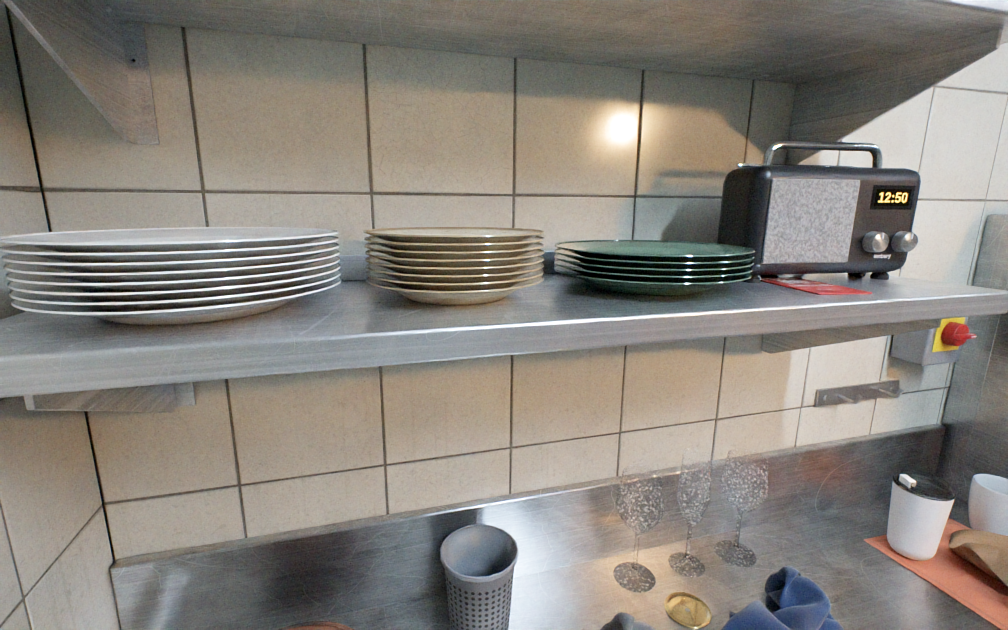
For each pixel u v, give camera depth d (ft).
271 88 1.957
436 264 1.520
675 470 2.905
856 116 2.323
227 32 1.876
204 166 1.950
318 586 2.394
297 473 2.319
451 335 1.350
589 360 2.641
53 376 1.105
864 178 2.101
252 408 2.198
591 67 2.306
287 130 2.005
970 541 2.955
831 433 3.296
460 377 2.451
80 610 1.903
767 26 1.788
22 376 1.088
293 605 2.378
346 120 2.058
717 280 1.924
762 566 2.810
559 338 1.447
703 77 2.476
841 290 1.942
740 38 1.916
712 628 2.394
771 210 2.044
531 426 2.626
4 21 1.669
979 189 3.199
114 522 2.137
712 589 2.639
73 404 1.349
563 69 2.271
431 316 1.481
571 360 2.610
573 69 2.284
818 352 3.103
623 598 2.575
